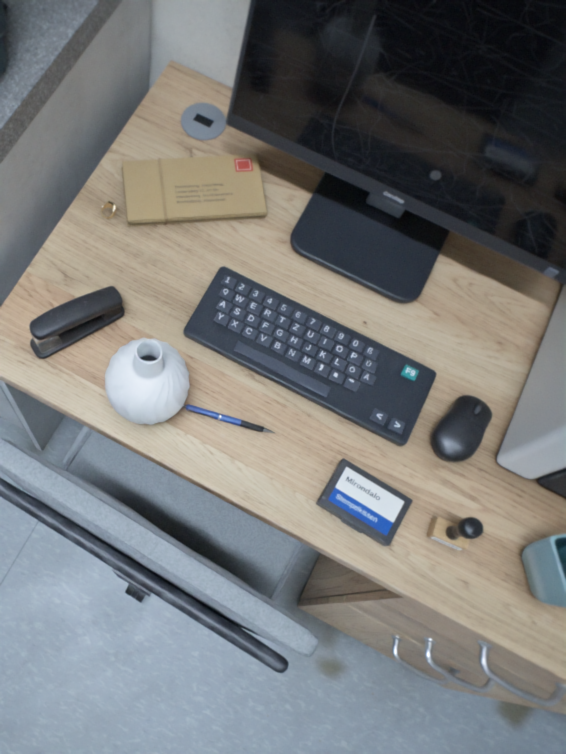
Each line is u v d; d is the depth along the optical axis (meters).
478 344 0.865
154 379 0.725
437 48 0.606
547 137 0.626
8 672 1.415
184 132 0.948
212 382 0.837
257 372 0.834
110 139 1.019
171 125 0.951
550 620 0.765
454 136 0.674
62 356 0.841
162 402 0.741
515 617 0.764
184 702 1.409
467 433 0.788
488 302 0.884
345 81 0.682
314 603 1.309
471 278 0.894
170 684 1.419
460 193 0.728
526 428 0.764
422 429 0.828
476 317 0.877
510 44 0.572
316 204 0.902
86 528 0.642
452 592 0.770
